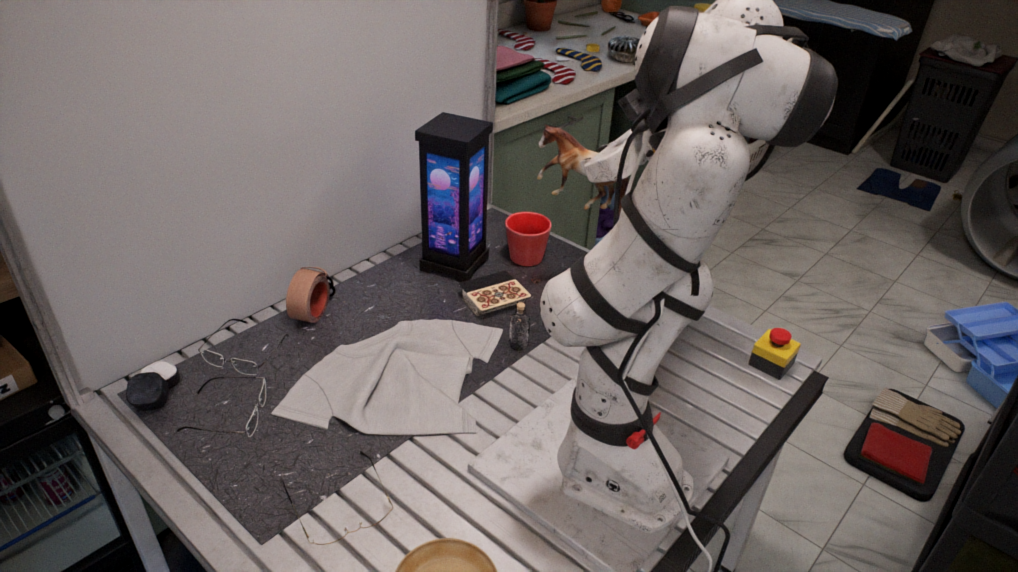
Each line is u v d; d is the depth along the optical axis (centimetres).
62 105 105.3
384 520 108.6
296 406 126.5
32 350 150.6
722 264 309.1
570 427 113.0
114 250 120.5
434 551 103.1
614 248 88.0
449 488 114.1
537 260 167.1
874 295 294.5
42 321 114.5
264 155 135.2
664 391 134.9
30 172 105.7
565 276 93.2
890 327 276.7
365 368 135.1
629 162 129.3
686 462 118.5
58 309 117.3
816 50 394.2
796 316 280.0
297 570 101.0
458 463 118.4
